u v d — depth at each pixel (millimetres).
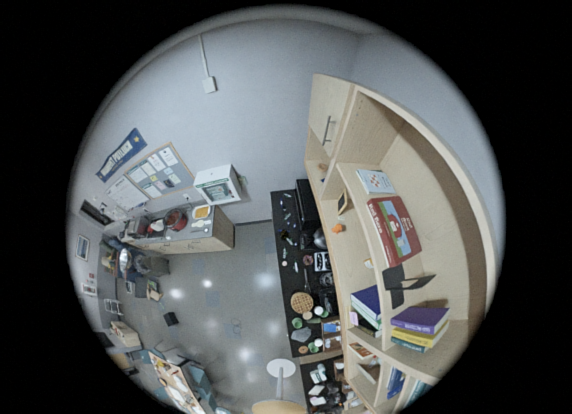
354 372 403
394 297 328
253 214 2175
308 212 1248
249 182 1470
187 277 2024
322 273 1275
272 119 824
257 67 417
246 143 994
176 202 1478
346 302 634
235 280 2061
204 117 665
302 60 388
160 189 1152
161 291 1826
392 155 477
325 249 1355
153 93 272
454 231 206
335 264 747
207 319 1723
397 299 323
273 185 1588
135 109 270
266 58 362
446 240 245
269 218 2393
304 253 1363
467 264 128
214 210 1605
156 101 346
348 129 409
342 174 558
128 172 706
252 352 1513
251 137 948
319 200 919
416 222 410
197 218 1486
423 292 315
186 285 1956
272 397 986
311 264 1315
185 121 628
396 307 311
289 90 610
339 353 932
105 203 784
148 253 2153
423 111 192
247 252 2269
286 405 437
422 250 375
